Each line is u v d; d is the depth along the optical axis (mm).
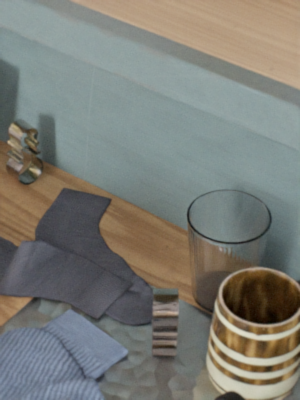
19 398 922
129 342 1001
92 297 1042
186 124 1049
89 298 1041
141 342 1001
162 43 704
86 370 966
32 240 1113
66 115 1154
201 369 976
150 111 1071
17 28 769
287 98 655
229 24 726
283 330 889
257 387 922
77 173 1194
